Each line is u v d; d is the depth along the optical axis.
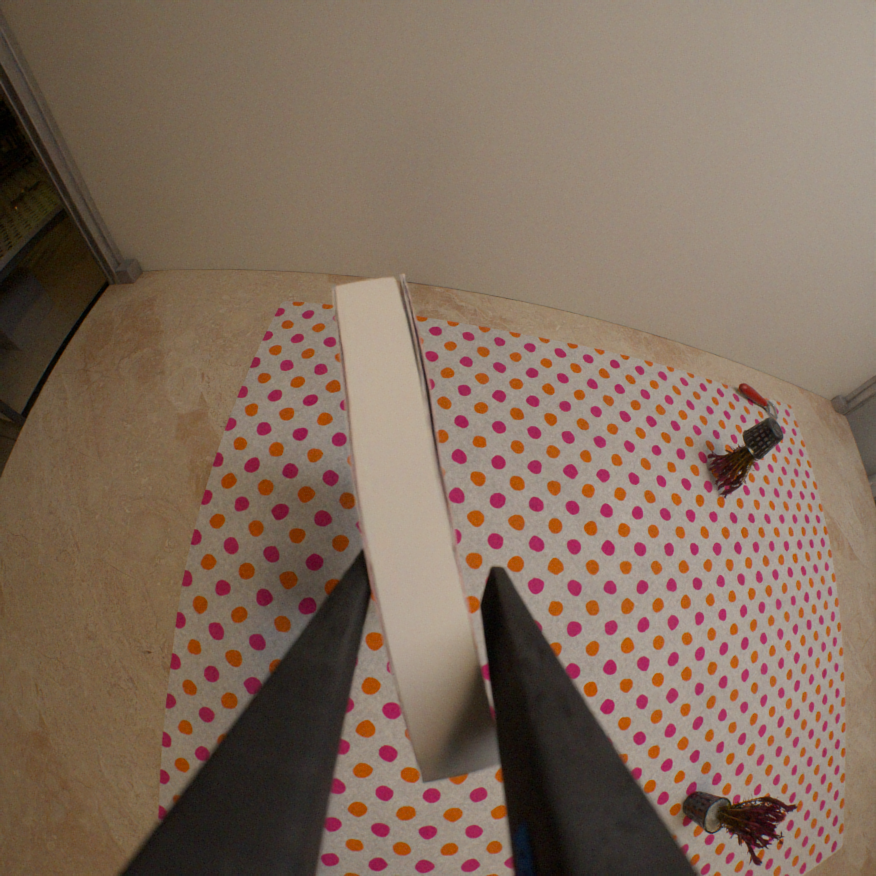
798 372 0.629
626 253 0.483
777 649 0.370
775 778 0.268
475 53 0.263
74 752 0.193
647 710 0.327
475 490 0.432
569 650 0.358
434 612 0.077
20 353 0.951
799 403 0.641
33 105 0.194
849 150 0.220
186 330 0.484
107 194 0.372
